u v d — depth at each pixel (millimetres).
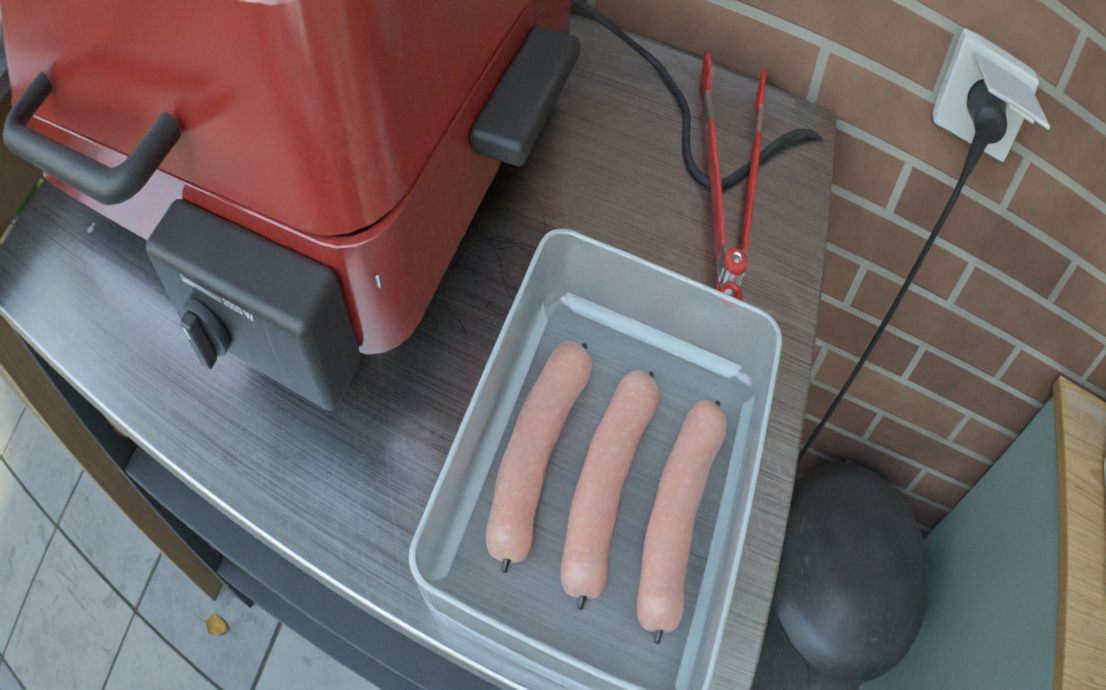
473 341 416
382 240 309
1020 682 509
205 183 313
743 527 362
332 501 362
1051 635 480
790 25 512
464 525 359
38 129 372
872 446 823
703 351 418
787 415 397
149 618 1016
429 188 336
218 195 316
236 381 396
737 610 339
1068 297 527
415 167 316
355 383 399
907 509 780
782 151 513
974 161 463
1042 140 448
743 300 438
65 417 631
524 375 406
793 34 516
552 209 471
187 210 325
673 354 416
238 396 391
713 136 480
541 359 412
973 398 682
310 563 343
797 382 409
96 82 308
